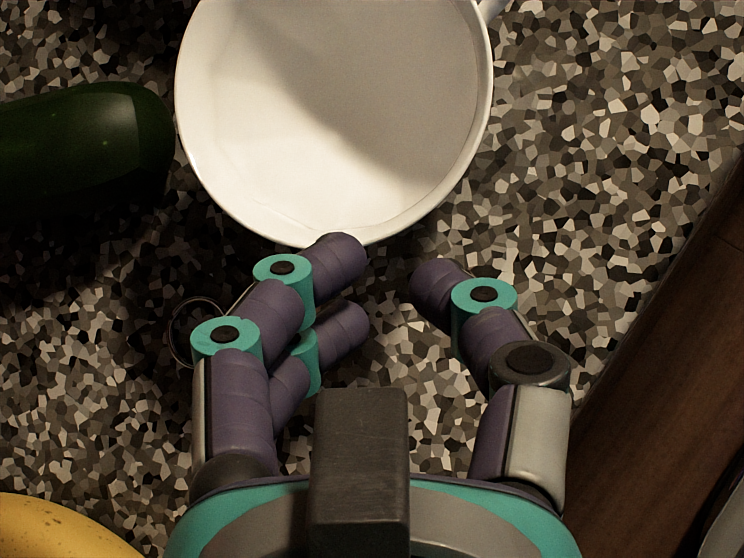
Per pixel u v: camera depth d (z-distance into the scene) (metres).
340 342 0.289
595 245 0.404
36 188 0.419
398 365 0.425
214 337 0.249
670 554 1.268
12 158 0.417
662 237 0.397
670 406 1.269
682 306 1.265
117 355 0.459
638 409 1.279
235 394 0.233
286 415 0.270
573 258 0.406
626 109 0.401
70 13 0.465
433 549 0.178
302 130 0.413
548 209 0.409
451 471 0.419
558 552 0.197
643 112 0.399
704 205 0.395
